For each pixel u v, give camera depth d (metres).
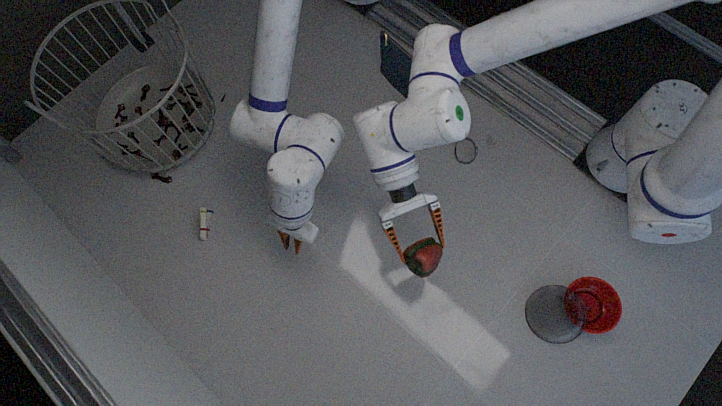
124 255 1.360
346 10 1.605
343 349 1.243
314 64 1.540
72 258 1.207
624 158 1.207
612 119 1.378
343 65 1.533
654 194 0.969
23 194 1.317
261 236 1.357
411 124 0.904
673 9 2.531
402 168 0.981
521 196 1.354
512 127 1.427
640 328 1.218
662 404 1.156
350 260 1.320
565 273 1.276
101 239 1.381
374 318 1.264
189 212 1.393
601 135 1.305
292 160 0.988
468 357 1.219
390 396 1.198
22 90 1.727
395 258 1.315
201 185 1.420
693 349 1.194
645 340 1.208
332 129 1.076
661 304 1.235
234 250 1.348
